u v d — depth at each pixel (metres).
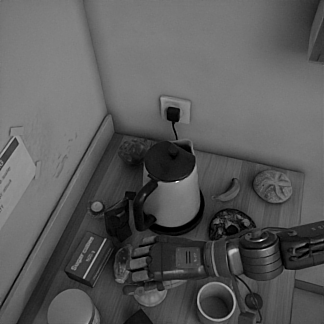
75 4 0.812
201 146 1.125
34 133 0.768
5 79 0.642
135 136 1.186
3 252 0.754
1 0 0.591
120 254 0.878
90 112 1.012
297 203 1.001
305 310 1.681
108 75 1.004
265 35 0.772
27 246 0.842
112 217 0.833
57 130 0.858
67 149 0.928
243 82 0.886
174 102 0.993
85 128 1.004
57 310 0.746
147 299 0.843
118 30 0.875
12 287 0.808
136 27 0.853
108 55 0.947
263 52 0.805
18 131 0.707
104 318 0.838
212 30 0.800
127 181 1.063
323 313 1.671
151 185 0.808
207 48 0.840
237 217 0.943
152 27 0.840
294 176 1.055
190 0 0.760
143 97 1.031
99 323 0.816
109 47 0.925
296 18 0.723
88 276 0.847
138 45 0.893
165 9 0.794
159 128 1.118
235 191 1.003
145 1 0.793
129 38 0.884
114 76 1.000
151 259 0.609
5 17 0.608
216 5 0.752
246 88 0.897
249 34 0.781
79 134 0.976
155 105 1.042
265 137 1.011
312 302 1.702
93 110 1.029
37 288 0.884
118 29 0.873
